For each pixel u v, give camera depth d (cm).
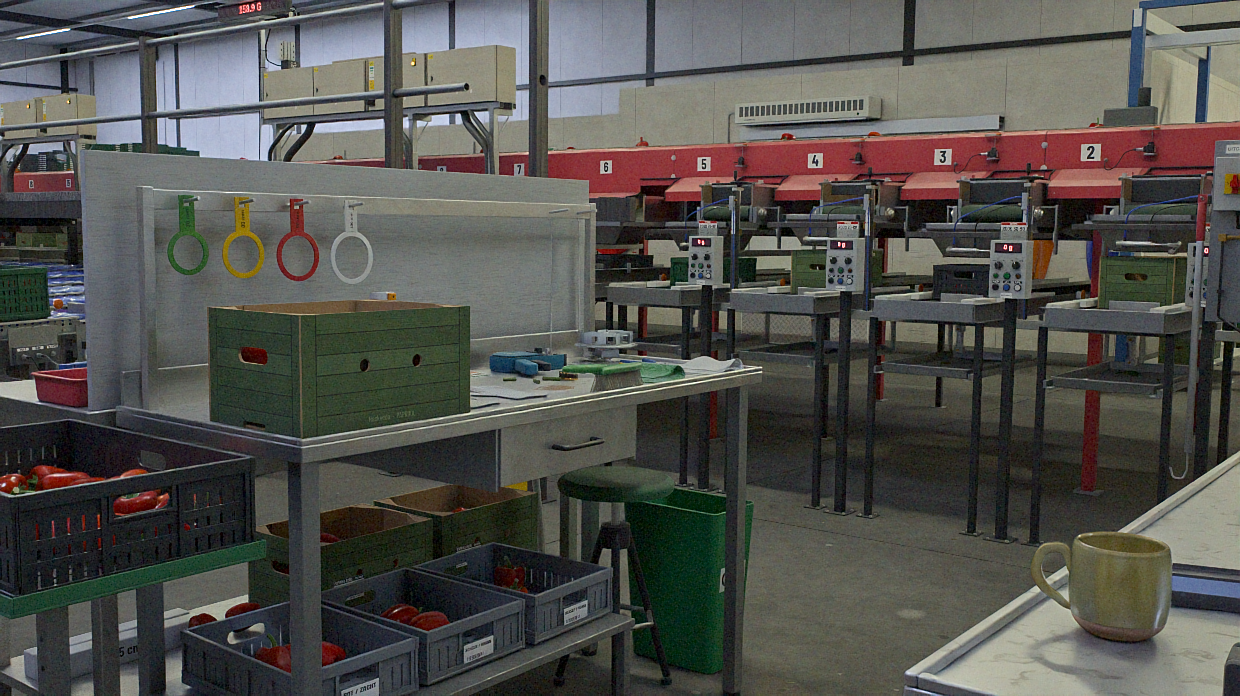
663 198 709.5
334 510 346.1
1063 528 522.1
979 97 1200.1
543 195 342.2
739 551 324.8
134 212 244.5
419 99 813.7
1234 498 172.1
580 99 2182.5
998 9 1702.2
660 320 1463.0
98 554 178.0
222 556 193.2
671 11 2046.1
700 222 583.1
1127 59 1111.7
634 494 308.7
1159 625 109.9
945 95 1221.6
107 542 178.7
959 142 618.7
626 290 611.0
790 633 381.9
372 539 320.0
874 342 531.1
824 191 624.8
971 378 504.8
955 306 504.1
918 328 1257.6
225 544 195.5
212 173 258.0
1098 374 527.5
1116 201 669.3
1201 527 154.7
